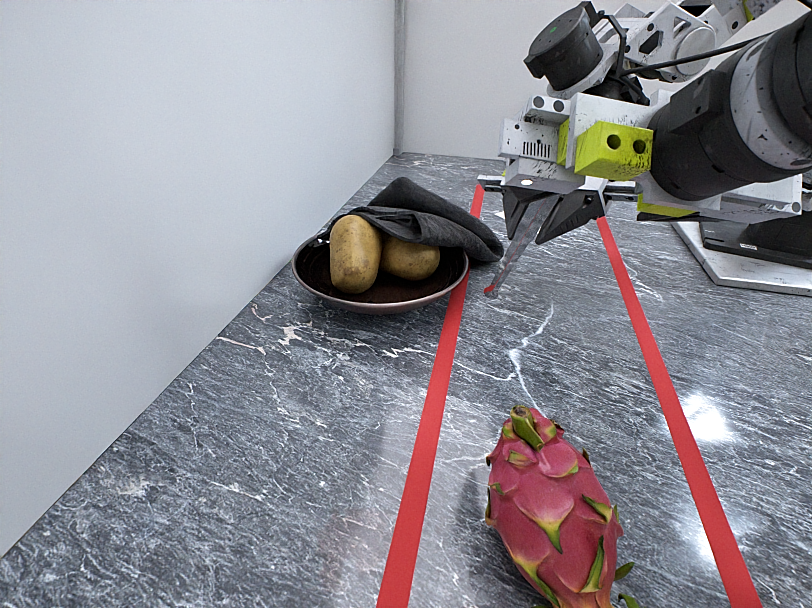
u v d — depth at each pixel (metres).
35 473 0.282
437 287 0.508
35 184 0.256
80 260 0.291
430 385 0.403
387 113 0.977
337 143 0.710
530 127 0.236
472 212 0.768
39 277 0.266
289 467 0.327
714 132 0.182
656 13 0.396
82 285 0.295
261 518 0.293
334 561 0.271
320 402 0.383
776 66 0.156
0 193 0.238
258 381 0.403
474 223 0.592
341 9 0.648
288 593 0.256
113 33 0.291
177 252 0.381
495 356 0.440
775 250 0.611
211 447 0.340
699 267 0.613
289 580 0.262
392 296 0.515
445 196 0.834
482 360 0.435
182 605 0.249
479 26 0.913
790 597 0.260
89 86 0.280
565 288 0.556
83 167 0.284
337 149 0.714
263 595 0.254
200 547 0.277
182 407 0.374
